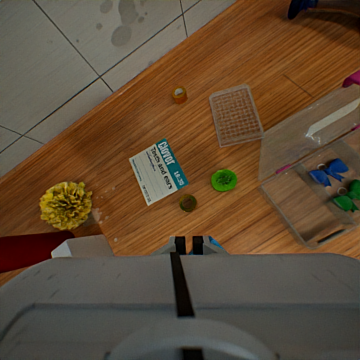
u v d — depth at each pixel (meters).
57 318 0.067
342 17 0.338
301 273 0.084
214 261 0.097
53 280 0.086
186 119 0.368
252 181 0.301
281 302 0.068
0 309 0.070
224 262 0.095
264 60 0.357
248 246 0.277
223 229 0.293
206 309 0.069
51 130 0.358
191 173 0.333
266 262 0.094
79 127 0.367
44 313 0.070
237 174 0.311
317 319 0.063
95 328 0.063
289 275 0.083
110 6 0.251
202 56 0.388
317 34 0.342
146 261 0.099
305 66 0.331
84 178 0.395
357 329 0.059
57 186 0.338
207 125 0.351
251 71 0.358
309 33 0.347
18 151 0.357
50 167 0.414
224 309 0.068
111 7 0.252
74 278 0.087
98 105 0.360
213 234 0.295
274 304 0.068
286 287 0.076
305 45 0.343
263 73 0.350
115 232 0.341
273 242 0.270
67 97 0.322
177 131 0.365
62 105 0.329
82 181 0.394
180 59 0.364
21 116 0.306
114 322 0.065
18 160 0.374
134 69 0.347
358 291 0.072
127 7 0.262
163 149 0.362
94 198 0.374
